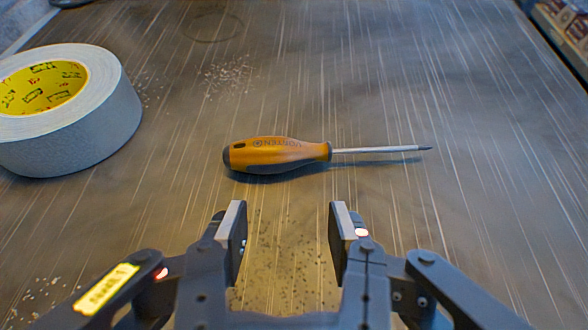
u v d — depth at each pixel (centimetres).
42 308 20.0
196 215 24.2
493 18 43.5
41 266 21.7
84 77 29.7
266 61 36.7
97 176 26.4
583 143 29.2
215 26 41.5
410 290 9.5
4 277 21.2
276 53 37.8
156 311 9.6
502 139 29.4
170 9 44.2
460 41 39.8
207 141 28.9
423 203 25.0
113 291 8.1
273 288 20.9
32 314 19.8
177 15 43.2
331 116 31.1
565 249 22.8
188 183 26.0
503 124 30.6
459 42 39.6
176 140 29.0
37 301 20.3
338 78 34.9
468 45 39.2
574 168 27.4
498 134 29.8
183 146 28.5
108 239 22.9
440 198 25.3
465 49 38.7
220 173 26.7
